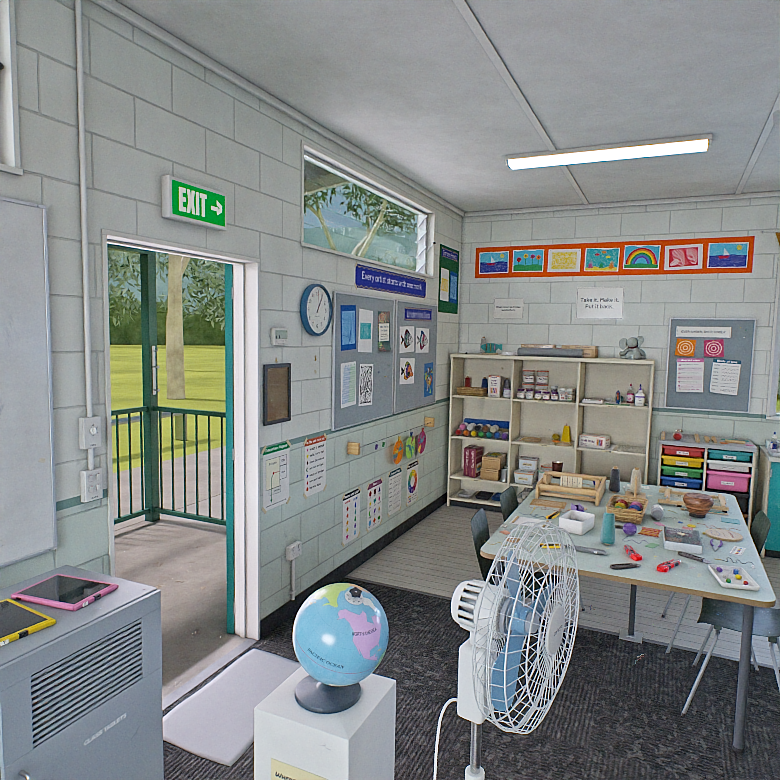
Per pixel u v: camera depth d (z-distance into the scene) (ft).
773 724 8.769
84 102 7.143
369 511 14.767
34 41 6.557
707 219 16.927
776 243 16.289
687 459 16.163
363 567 14.315
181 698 9.112
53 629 5.471
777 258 16.306
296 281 11.360
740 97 9.936
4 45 6.334
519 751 8.096
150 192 8.109
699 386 17.289
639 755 8.064
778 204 16.203
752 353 16.673
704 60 8.638
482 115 10.981
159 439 17.146
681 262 17.269
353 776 4.863
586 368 18.559
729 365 16.934
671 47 8.271
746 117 10.826
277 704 5.183
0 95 6.420
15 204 6.427
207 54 8.754
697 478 17.299
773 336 16.459
